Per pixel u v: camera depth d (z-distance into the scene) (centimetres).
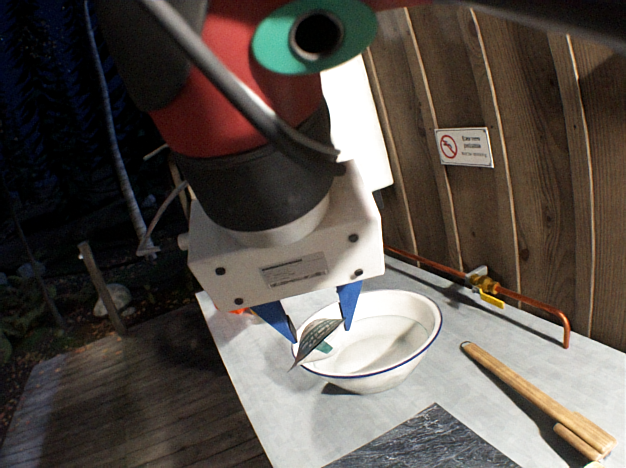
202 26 11.6
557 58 49.3
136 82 13.6
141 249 26.0
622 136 44.7
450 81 74.7
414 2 14.7
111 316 348.5
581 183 54.4
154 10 10.0
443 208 92.3
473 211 83.9
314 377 78.3
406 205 107.1
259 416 70.5
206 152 16.5
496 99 65.8
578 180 54.8
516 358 64.8
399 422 60.1
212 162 16.9
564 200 59.8
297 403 71.8
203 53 11.1
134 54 12.4
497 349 69.1
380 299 84.1
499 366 61.6
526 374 60.0
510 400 56.0
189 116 14.9
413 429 57.5
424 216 102.3
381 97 98.3
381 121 102.2
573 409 48.5
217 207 19.6
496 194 74.4
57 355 342.8
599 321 59.0
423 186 97.9
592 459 36.0
